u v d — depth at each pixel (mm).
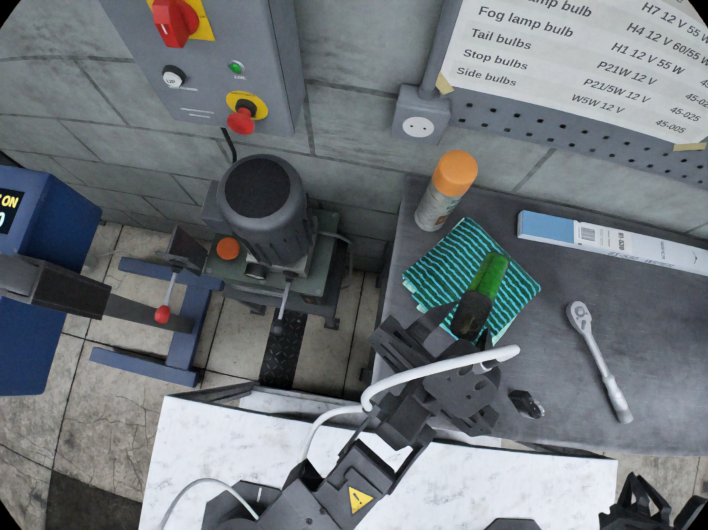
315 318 1599
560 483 726
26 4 457
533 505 714
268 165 662
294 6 449
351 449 305
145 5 363
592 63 415
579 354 699
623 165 587
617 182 664
